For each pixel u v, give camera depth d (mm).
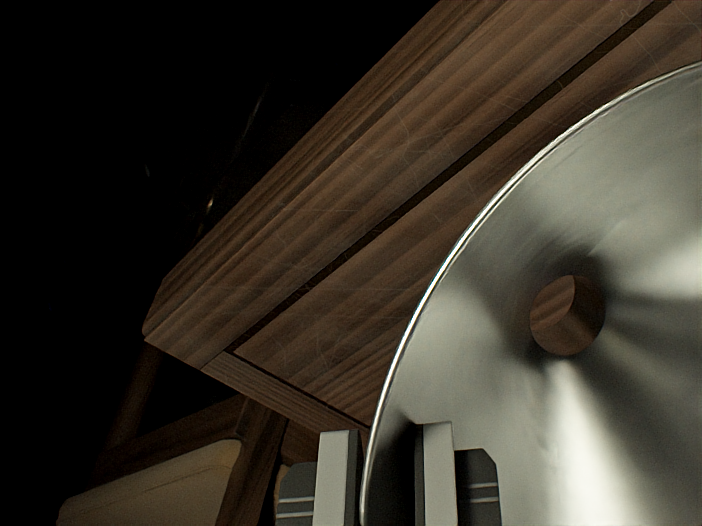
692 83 225
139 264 2098
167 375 2311
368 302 487
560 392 331
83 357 2428
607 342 338
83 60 1723
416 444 240
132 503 1553
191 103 1729
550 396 328
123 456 1642
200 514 1495
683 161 267
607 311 339
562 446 319
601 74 359
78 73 1749
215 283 509
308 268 481
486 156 402
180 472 1461
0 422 2809
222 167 1822
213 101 1712
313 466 245
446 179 417
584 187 259
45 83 1788
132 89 1742
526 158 397
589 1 340
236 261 492
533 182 226
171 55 1662
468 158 405
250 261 489
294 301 502
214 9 1570
